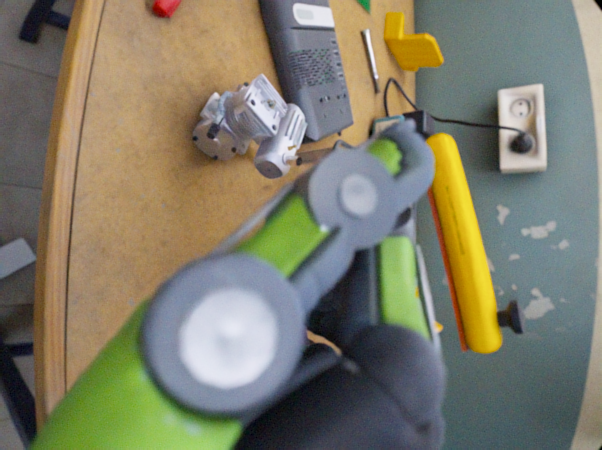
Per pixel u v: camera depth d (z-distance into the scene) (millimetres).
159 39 247
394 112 633
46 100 853
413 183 63
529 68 587
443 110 695
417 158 64
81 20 200
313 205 53
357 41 509
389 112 613
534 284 566
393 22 589
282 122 266
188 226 274
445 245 483
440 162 477
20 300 816
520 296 579
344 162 56
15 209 806
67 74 200
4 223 785
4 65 755
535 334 557
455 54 682
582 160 526
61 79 210
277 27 330
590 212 515
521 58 597
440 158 477
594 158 513
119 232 229
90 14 204
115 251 227
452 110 682
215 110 261
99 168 216
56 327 196
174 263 265
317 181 54
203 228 286
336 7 458
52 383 192
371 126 551
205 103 285
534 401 544
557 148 554
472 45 659
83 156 208
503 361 587
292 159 246
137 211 239
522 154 554
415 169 63
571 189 537
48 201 199
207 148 277
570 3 528
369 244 56
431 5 720
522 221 587
